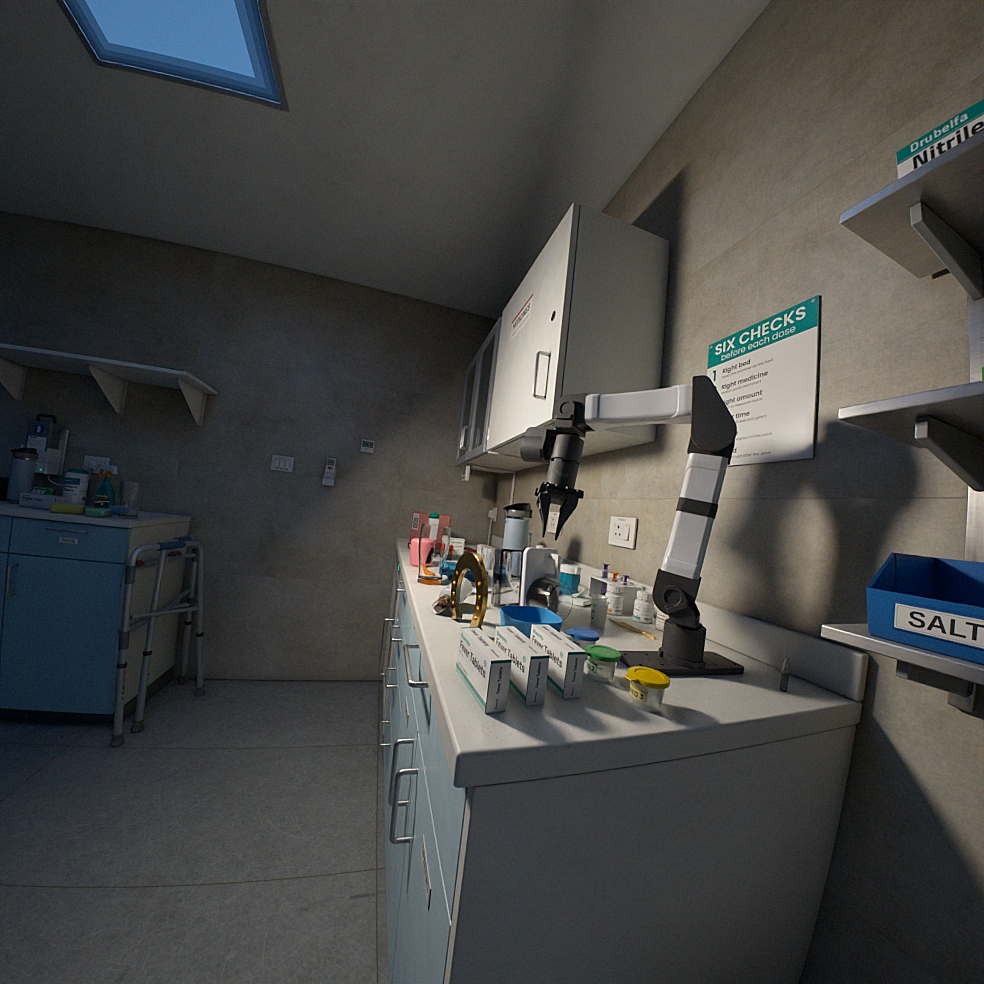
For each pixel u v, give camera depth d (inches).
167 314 71.85
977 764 13.91
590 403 25.77
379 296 84.52
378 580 84.54
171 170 53.47
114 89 40.12
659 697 17.59
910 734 16.49
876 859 16.59
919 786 15.70
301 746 58.36
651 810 14.47
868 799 17.57
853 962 16.18
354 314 82.91
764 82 28.27
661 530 36.02
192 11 32.11
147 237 70.41
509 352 51.44
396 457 85.76
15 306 63.50
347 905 34.64
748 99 29.90
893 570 14.42
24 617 49.90
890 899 15.58
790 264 25.68
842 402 21.72
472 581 41.94
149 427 71.12
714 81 34.04
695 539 21.62
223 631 75.10
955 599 14.82
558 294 36.69
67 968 23.98
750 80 29.71
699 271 34.63
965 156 11.22
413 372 86.88
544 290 40.76
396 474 85.76
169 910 30.76
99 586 53.08
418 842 20.44
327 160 50.92
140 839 37.29
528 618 26.16
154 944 27.61
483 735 13.11
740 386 28.86
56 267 65.54
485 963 12.36
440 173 51.80
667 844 14.76
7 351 55.47
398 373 85.86
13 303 63.37
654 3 29.46
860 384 20.81
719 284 32.11
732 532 28.40
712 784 15.46
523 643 17.08
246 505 76.54
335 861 39.39
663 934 14.81
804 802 17.46
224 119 44.83
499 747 12.52
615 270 36.92
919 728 16.20
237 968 27.33
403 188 55.13
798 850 17.45
